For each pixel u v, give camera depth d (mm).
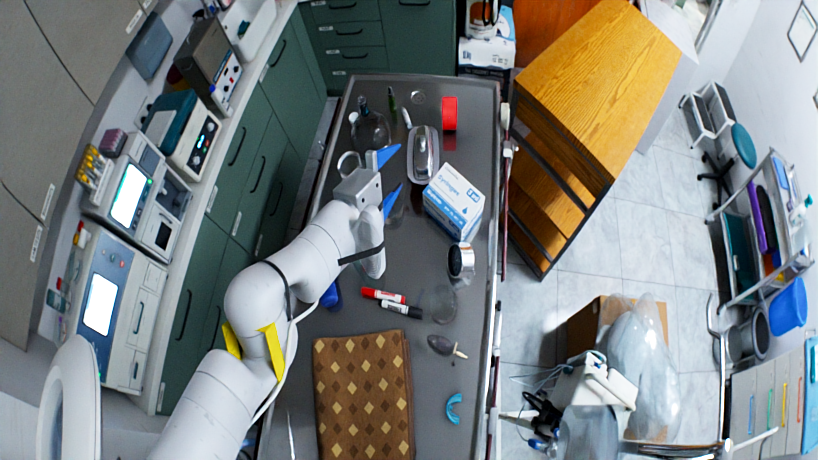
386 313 851
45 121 502
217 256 1356
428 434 726
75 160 854
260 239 1717
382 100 1129
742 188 1258
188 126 1121
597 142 941
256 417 276
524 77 1075
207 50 1163
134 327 886
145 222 943
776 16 721
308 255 358
